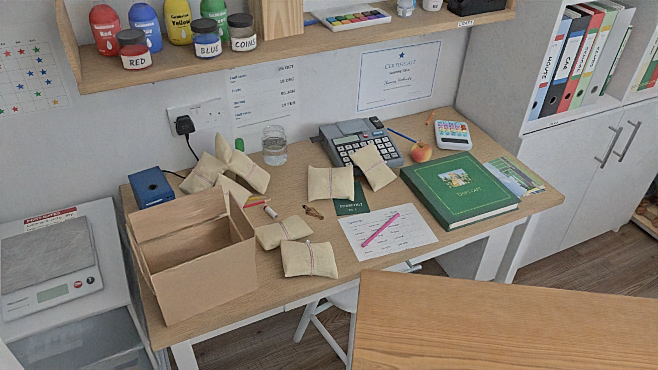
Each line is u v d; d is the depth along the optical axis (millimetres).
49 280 1041
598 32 1338
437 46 1494
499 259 1820
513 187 1312
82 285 1042
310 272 1033
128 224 1171
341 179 1243
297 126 1449
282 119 1408
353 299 1355
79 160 1213
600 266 2059
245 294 1018
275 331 1779
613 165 1762
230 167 1207
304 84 1368
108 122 1186
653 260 2091
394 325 673
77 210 1248
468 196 1235
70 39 898
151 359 1187
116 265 1109
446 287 727
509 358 637
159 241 1003
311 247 1068
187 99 1241
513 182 1329
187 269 868
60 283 1038
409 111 1614
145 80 960
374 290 719
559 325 678
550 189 1311
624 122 1607
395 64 1466
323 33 1127
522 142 1418
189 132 1267
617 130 1556
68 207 1257
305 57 1317
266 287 1034
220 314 978
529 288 729
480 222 1205
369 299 706
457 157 1366
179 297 919
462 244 1273
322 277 1058
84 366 1100
